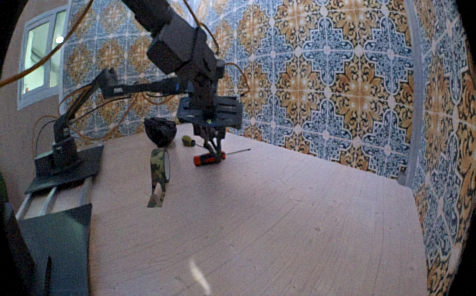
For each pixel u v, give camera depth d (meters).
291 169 0.485
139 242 0.218
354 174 0.412
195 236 0.252
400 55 0.266
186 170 0.492
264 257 0.213
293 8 0.532
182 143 0.759
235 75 0.838
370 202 0.278
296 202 0.332
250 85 0.770
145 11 0.159
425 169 0.175
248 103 0.796
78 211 0.198
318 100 0.530
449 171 0.065
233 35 0.807
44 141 0.754
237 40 0.791
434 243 0.065
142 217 0.277
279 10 0.580
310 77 0.540
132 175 0.439
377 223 0.214
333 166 0.481
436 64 0.105
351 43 0.397
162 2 0.166
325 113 0.516
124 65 0.848
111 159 0.547
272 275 0.182
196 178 0.446
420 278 0.061
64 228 0.143
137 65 0.913
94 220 0.229
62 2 0.604
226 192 0.383
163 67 0.202
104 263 0.155
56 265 0.076
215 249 0.229
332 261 0.181
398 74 0.286
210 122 0.347
